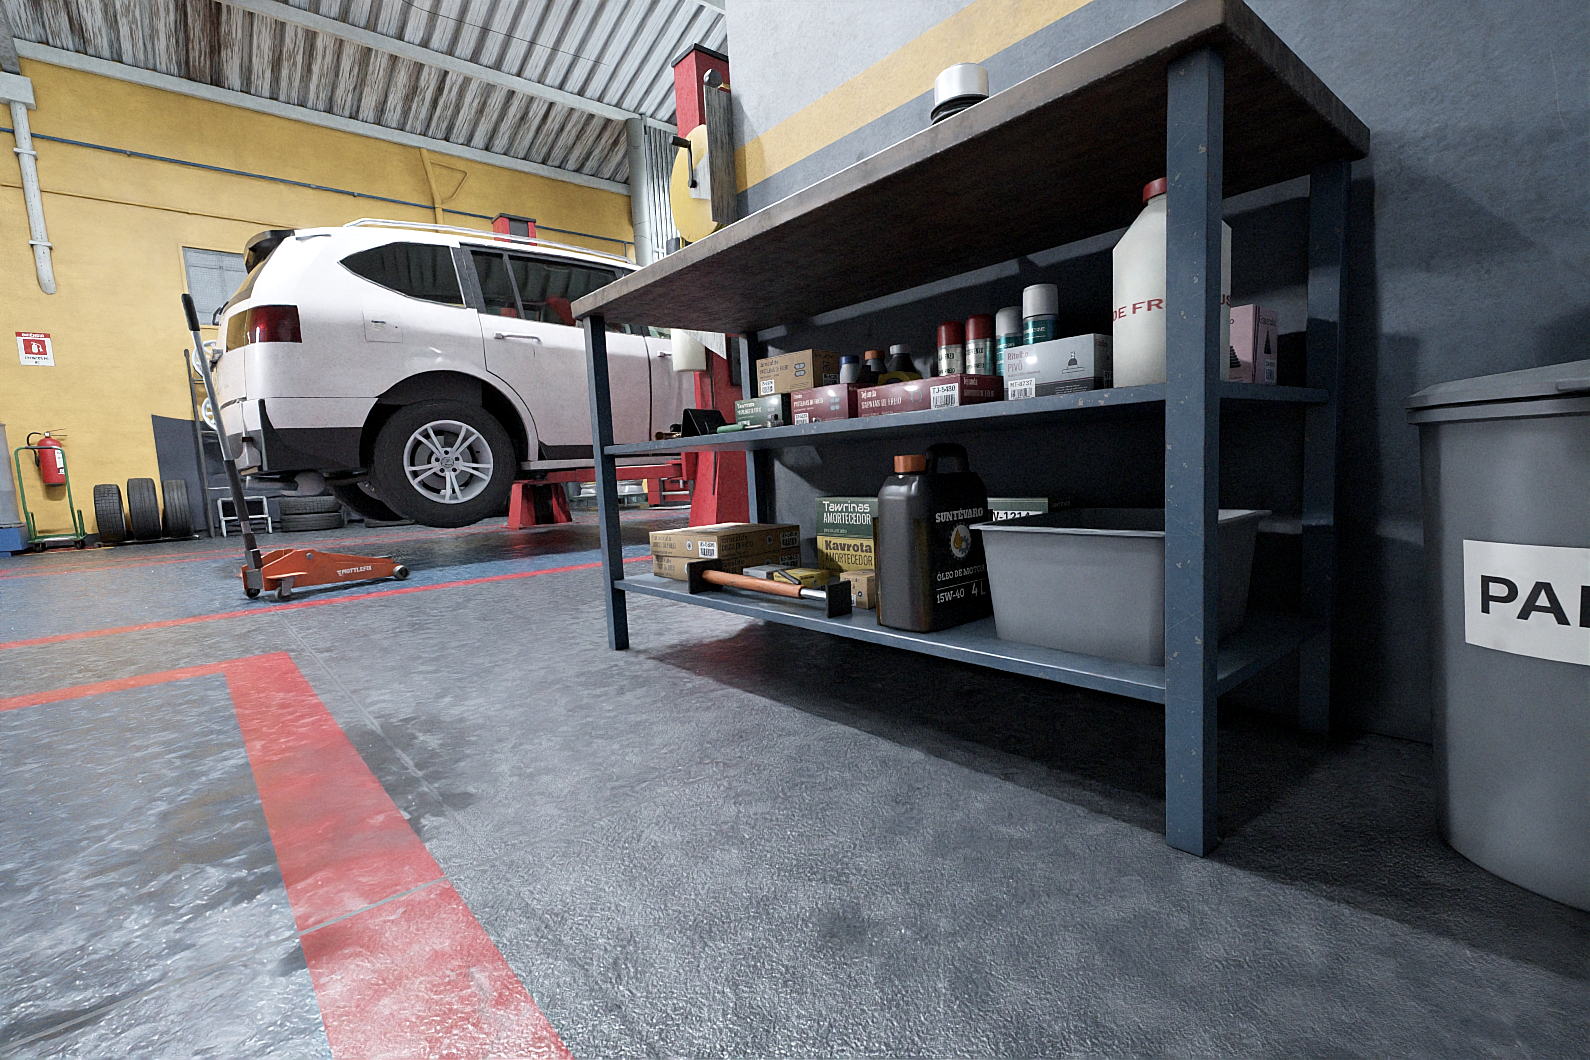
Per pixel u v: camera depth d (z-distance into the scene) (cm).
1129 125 88.2
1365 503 108.0
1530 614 67.8
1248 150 97.8
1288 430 114.3
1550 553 65.8
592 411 181.2
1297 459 113.8
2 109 663.8
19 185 670.1
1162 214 81.8
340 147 829.8
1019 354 97.8
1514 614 68.9
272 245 393.9
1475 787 74.8
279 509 776.8
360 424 365.9
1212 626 78.3
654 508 849.3
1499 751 71.9
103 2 656.2
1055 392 94.4
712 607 150.6
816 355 139.1
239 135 771.5
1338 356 104.7
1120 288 85.5
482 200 930.9
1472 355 97.8
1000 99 86.0
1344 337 106.2
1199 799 78.9
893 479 114.1
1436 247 99.4
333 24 710.6
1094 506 139.6
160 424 739.6
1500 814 72.6
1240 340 102.0
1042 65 138.6
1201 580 76.4
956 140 91.2
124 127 715.0
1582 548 64.1
